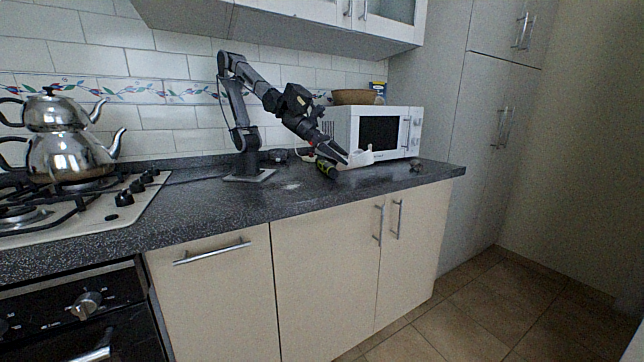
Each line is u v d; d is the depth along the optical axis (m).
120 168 0.813
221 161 0.983
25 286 0.333
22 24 0.630
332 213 0.659
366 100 0.980
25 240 0.365
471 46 0.910
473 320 1.129
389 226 0.812
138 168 0.840
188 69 0.854
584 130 1.193
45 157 0.542
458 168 0.878
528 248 1.495
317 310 0.734
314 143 0.521
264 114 1.040
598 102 1.135
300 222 0.610
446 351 0.981
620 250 1.132
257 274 0.583
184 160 0.910
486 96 1.062
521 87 1.219
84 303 0.357
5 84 0.642
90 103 0.742
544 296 1.271
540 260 1.444
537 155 1.389
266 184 0.684
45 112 0.537
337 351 0.850
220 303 0.551
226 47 0.897
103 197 0.566
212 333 0.561
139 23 0.752
